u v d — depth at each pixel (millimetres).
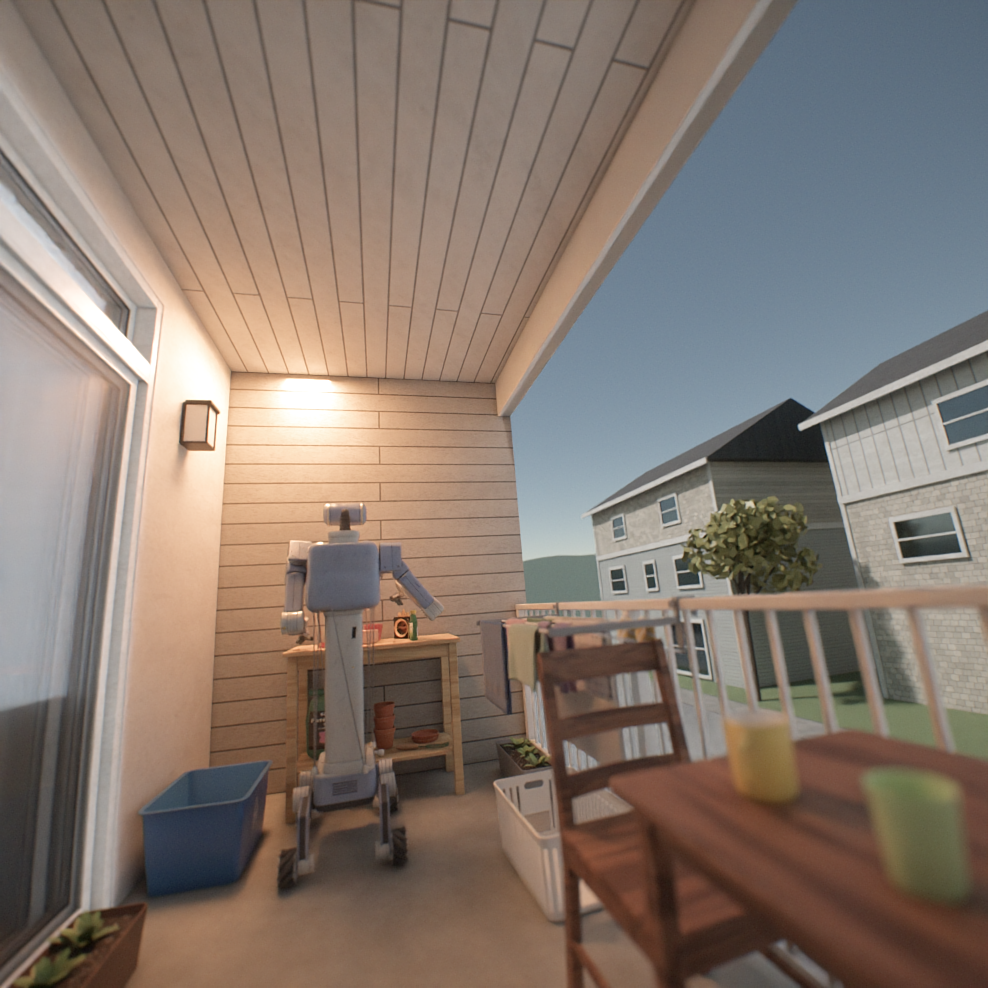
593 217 1874
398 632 2771
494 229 2014
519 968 1193
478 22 1263
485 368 3232
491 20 1261
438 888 1573
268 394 3033
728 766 711
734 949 725
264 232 1930
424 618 2941
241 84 1368
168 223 1840
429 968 1214
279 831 2069
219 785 2089
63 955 1076
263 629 2702
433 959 1246
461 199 1848
